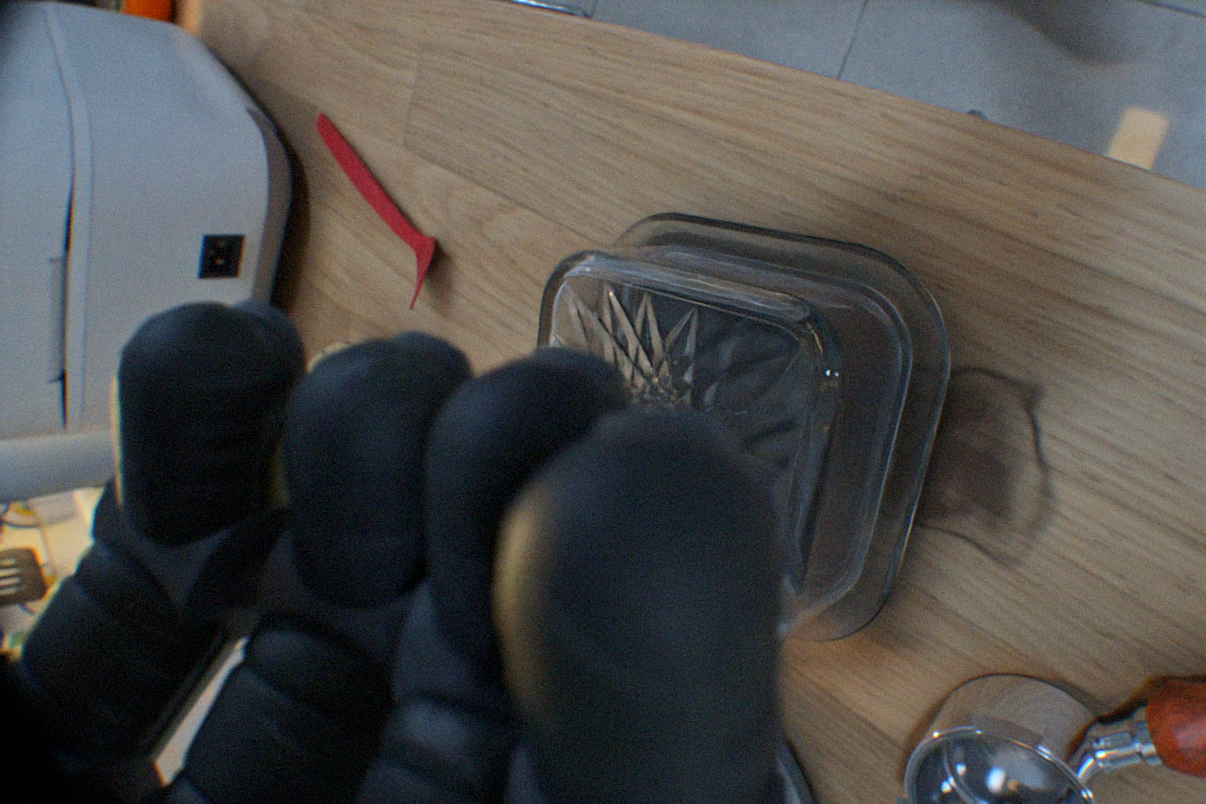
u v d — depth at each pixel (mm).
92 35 407
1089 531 196
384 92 394
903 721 237
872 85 1060
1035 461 204
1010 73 937
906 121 218
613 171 294
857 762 249
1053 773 196
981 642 218
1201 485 177
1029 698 195
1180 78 810
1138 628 189
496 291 347
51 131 312
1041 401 202
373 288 418
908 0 1011
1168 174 833
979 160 206
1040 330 200
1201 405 176
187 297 408
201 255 399
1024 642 210
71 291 348
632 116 285
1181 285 177
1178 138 821
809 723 260
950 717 200
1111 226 186
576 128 304
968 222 210
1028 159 197
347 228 431
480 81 340
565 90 306
